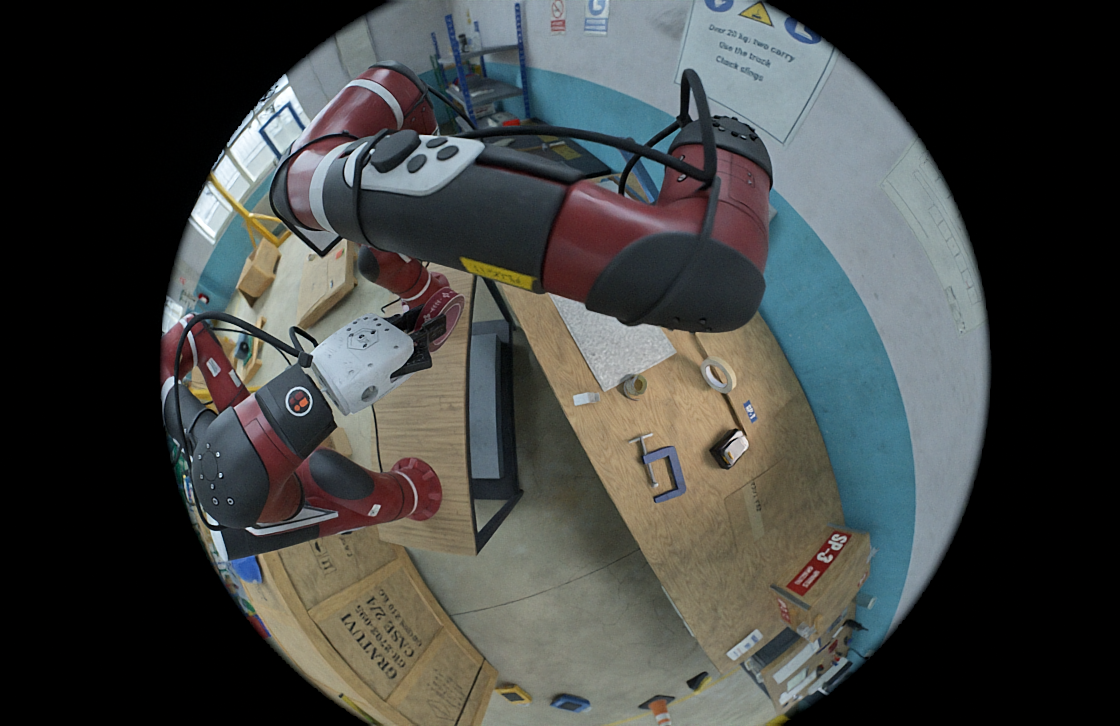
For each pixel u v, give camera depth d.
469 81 1.154
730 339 0.680
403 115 0.142
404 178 0.084
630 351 0.679
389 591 0.772
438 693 0.393
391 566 0.907
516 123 1.129
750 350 0.672
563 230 0.095
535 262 0.106
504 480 1.218
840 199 0.288
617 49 0.444
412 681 0.363
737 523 0.544
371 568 0.780
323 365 0.160
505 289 0.733
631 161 0.181
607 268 0.102
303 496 0.160
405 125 0.164
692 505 0.569
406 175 0.083
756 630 0.401
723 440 0.591
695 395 0.653
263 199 1.360
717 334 0.683
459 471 0.626
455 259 0.118
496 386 1.274
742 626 0.426
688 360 0.681
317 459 0.288
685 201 0.107
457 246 0.107
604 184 0.804
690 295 0.105
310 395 0.121
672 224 0.093
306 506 0.225
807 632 0.233
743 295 0.105
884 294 0.285
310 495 0.258
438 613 0.932
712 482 0.586
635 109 0.659
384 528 0.556
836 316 0.459
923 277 0.154
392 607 0.702
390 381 0.211
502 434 1.285
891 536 0.263
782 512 0.544
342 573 0.590
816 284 0.486
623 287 0.107
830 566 0.349
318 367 0.148
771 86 0.220
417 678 0.402
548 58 0.722
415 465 0.611
